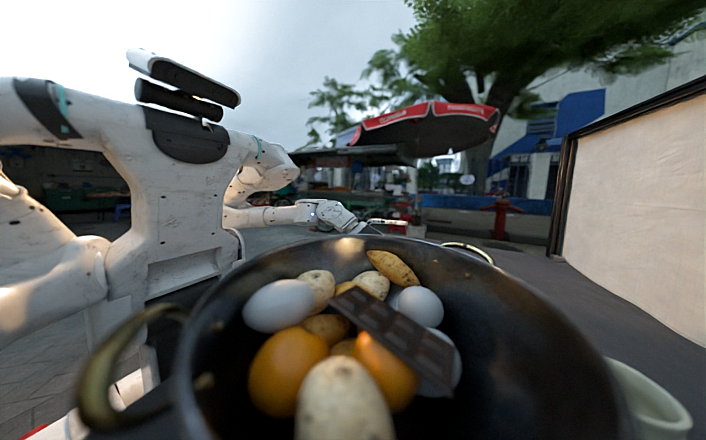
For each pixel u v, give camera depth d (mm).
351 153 2554
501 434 141
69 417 449
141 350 349
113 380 94
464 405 174
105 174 5075
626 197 500
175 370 98
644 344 340
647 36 4209
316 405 115
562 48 4476
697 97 379
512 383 165
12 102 186
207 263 401
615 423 82
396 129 3383
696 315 348
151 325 314
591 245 603
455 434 155
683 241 378
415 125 3299
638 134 485
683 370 292
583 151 681
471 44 4272
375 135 3403
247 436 129
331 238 361
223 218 520
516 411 147
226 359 159
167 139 284
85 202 4810
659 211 427
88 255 265
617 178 532
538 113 6559
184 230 333
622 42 4735
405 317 208
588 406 103
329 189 3491
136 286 296
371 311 200
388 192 3360
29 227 240
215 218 372
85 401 84
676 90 382
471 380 191
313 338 173
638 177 475
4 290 190
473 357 209
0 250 225
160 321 324
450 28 3782
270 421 151
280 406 134
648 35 4176
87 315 301
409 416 178
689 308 357
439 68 5530
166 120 283
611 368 104
